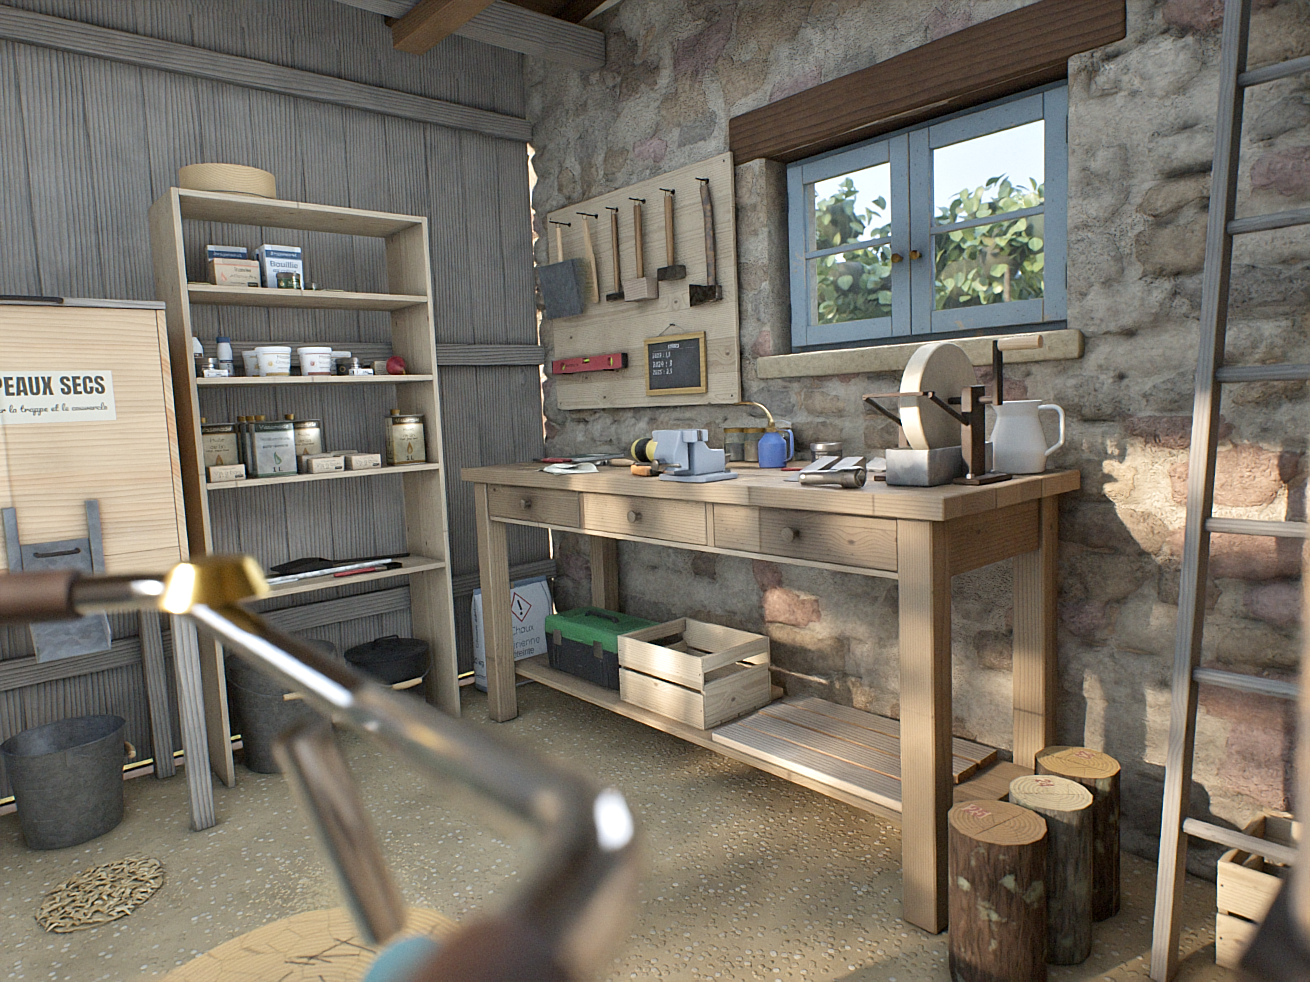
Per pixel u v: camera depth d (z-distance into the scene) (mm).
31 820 2160
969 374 1854
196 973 1042
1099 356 1908
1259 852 1422
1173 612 1854
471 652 3392
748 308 2687
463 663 3370
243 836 2198
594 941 140
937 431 1777
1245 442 1722
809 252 2583
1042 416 2034
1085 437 1948
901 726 1685
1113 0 1805
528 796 196
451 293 3263
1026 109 2054
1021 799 1594
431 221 3195
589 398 3278
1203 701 1815
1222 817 1815
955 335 2280
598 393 3233
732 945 1678
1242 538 1729
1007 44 1977
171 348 2486
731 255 2656
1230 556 1752
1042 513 1911
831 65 2377
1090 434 1940
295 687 372
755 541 1943
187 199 2385
